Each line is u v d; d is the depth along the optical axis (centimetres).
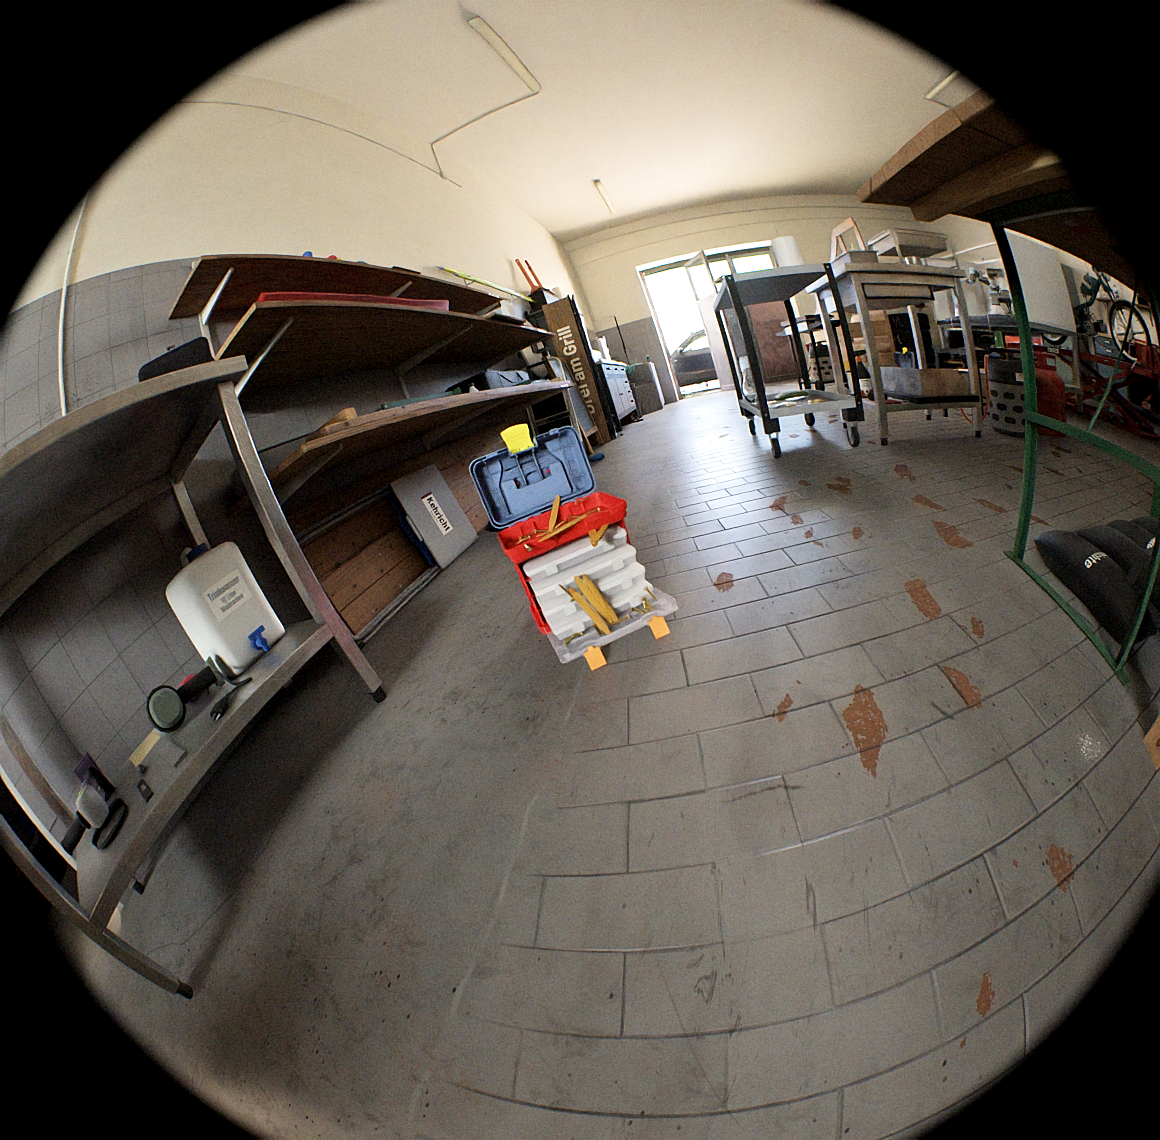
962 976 10.6
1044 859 13.6
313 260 83.6
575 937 31.2
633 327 611.3
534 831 45.4
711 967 24.6
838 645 56.4
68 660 33.9
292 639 71.5
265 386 99.3
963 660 41.8
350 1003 23.0
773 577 80.0
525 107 154.9
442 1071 16.1
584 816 45.7
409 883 40.7
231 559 64.3
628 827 42.6
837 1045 11.9
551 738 60.1
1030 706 29.1
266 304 54.8
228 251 66.2
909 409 125.1
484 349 215.7
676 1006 21.7
